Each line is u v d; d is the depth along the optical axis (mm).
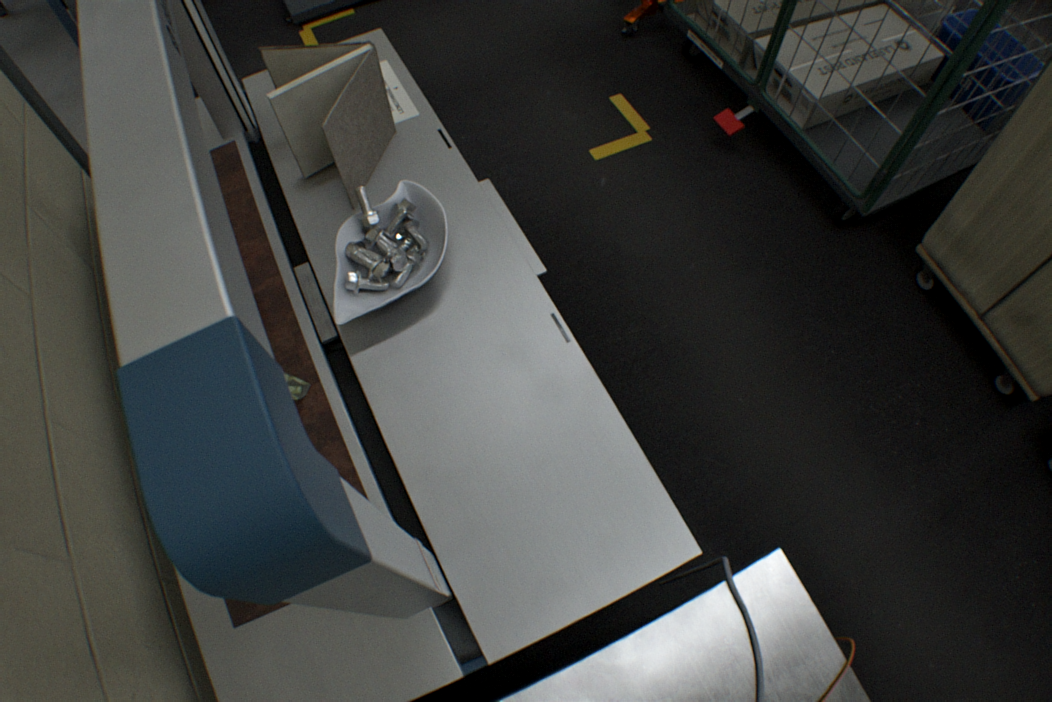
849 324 1749
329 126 799
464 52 2256
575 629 1420
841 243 1871
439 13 2368
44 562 585
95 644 603
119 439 893
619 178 1980
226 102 961
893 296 1789
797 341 1728
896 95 1894
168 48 393
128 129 344
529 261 920
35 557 574
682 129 2074
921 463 1567
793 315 1764
